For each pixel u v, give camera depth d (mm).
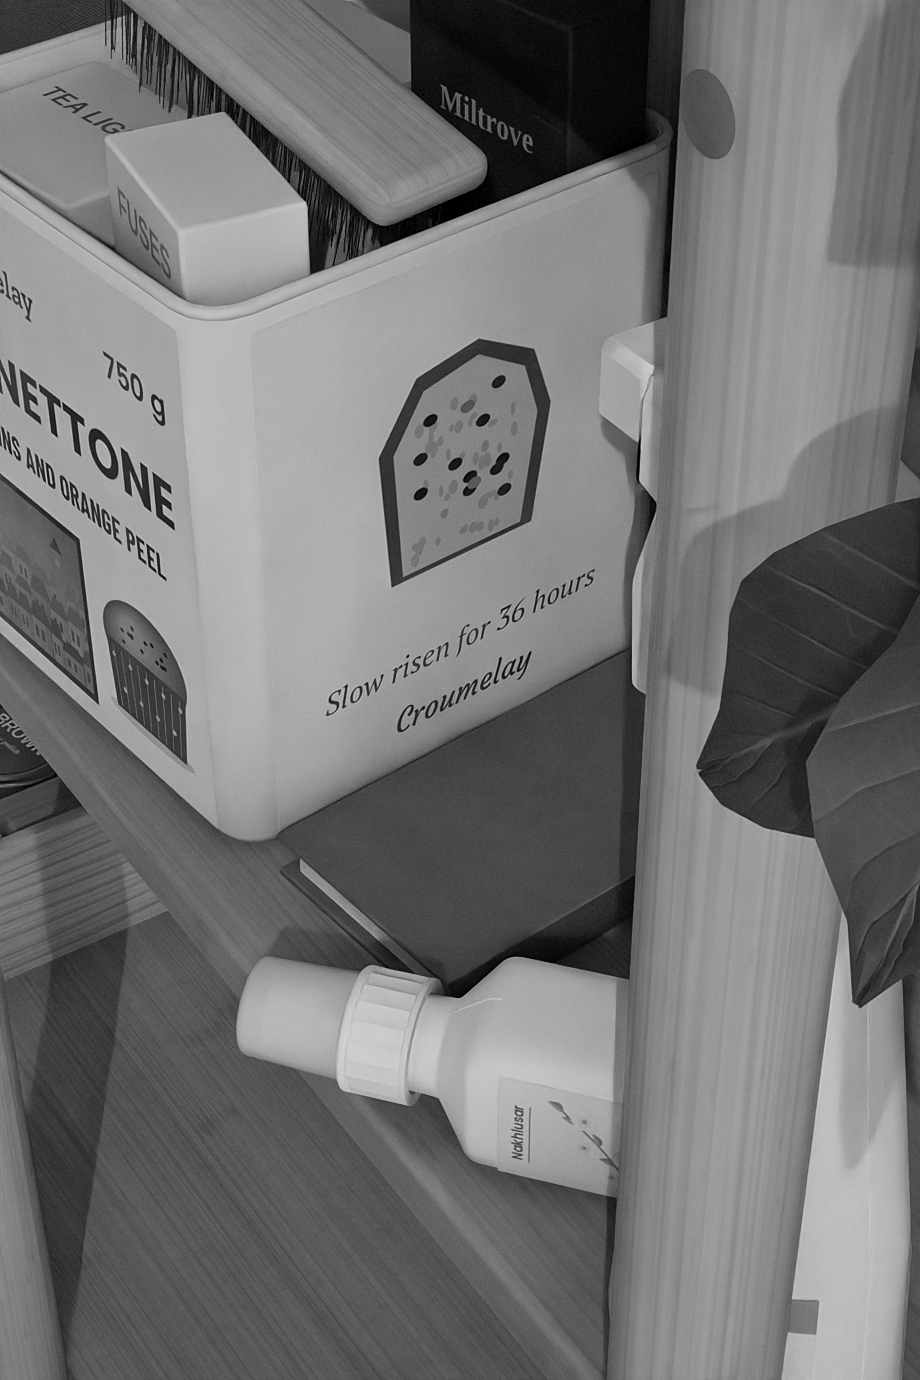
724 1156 374
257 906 621
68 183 594
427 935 593
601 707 659
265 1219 1000
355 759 638
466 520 619
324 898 620
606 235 600
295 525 581
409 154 563
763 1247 391
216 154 562
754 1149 374
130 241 573
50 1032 1080
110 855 1099
